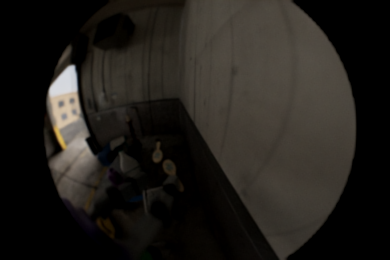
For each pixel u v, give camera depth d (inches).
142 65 42.69
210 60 4.91
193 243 4.39
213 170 6.44
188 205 10.43
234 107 3.50
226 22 2.09
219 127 5.11
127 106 51.64
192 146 16.93
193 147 15.80
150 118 62.62
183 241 4.56
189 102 15.39
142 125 62.60
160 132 70.57
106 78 34.01
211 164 6.81
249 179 2.71
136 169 13.10
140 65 42.10
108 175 8.35
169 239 4.51
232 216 3.48
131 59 36.89
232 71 3.12
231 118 3.82
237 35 2.00
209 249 3.45
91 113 37.28
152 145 25.57
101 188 7.37
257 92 2.18
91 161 36.17
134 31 24.67
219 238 5.08
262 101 2.07
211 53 4.53
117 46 23.03
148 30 28.96
